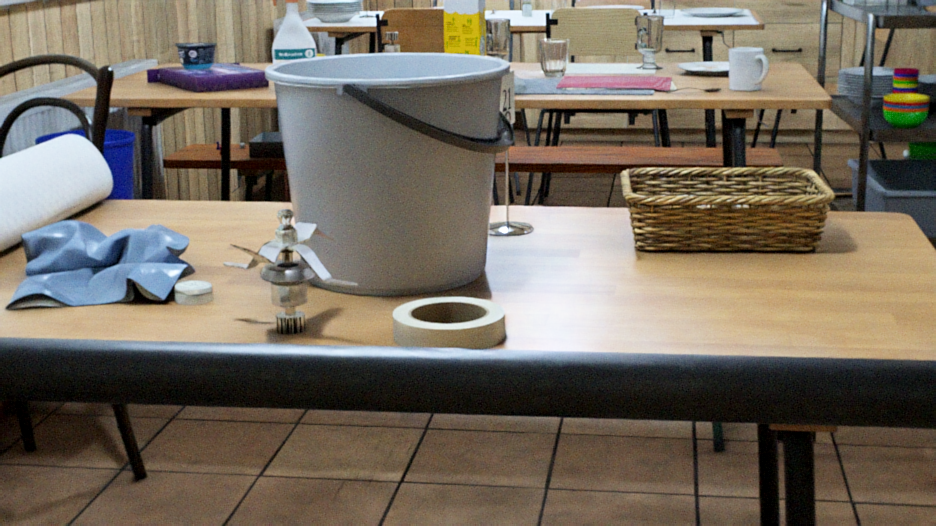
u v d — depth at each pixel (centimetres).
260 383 49.4
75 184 191.7
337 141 146.3
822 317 141.0
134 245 159.8
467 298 141.1
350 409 49.6
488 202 156.3
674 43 677.8
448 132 145.3
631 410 48.0
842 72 427.6
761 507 195.4
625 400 47.8
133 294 150.5
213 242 177.8
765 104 301.0
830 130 680.4
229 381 49.6
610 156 393.5
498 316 134.6
